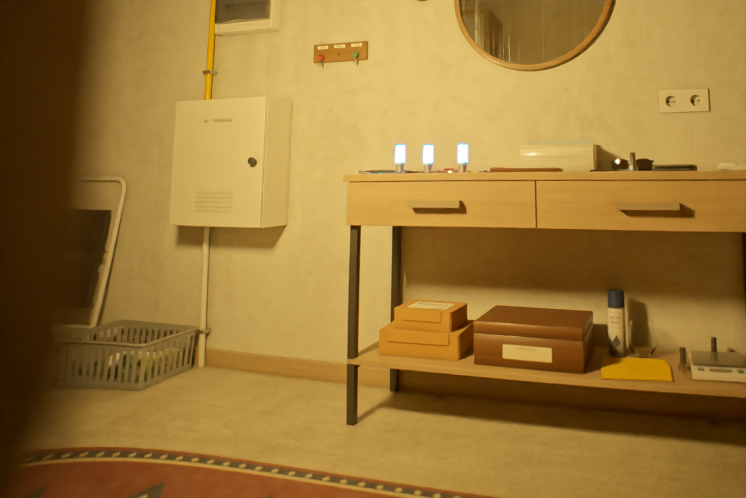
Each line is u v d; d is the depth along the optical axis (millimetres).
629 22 2102
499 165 2171
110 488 1495
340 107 2402
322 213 2359
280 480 1465
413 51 2340
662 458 1582
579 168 1965
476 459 1595
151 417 1882
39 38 142
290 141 2442
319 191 2377
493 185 1770
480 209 1772
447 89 2274
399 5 2387
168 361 2243
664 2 2076
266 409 1948
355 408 1838
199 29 2672
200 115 2383
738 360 1688
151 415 1897
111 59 2812
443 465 1560
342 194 2345
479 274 2138
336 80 2425
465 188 1795
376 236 2277
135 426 1823
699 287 1917
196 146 2368
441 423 1845
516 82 2195
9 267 134
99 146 2760
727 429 1760
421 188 1838
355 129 2368
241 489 1428
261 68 2542
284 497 1388
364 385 2195
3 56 134
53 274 142
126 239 2636
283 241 2394
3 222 133
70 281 146
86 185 152
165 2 2756
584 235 2047
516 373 1702
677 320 1923
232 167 2303
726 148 1951
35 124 140
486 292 2121
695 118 1993
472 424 1836
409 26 2360
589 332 1833
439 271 2183
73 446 1746
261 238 2426
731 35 1995
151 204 2619
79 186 150
